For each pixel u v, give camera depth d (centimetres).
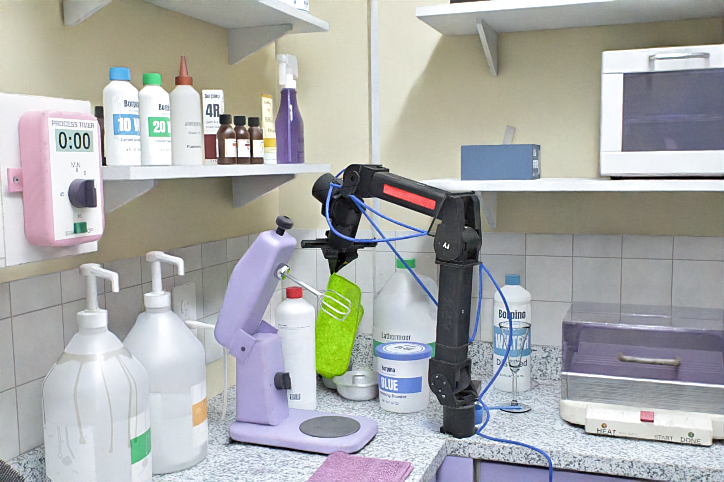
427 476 130.0
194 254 161.5
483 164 160.7
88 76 130.1
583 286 176.7
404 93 187.1
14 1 114.2
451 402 141.7
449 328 142.2
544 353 180.2
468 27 170.3
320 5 192.1
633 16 159.7
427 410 159.8
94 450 110.9
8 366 113.6
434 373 144.5
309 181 198.1
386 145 190.1
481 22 159.3
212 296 168.9
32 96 95.1
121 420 112.5
